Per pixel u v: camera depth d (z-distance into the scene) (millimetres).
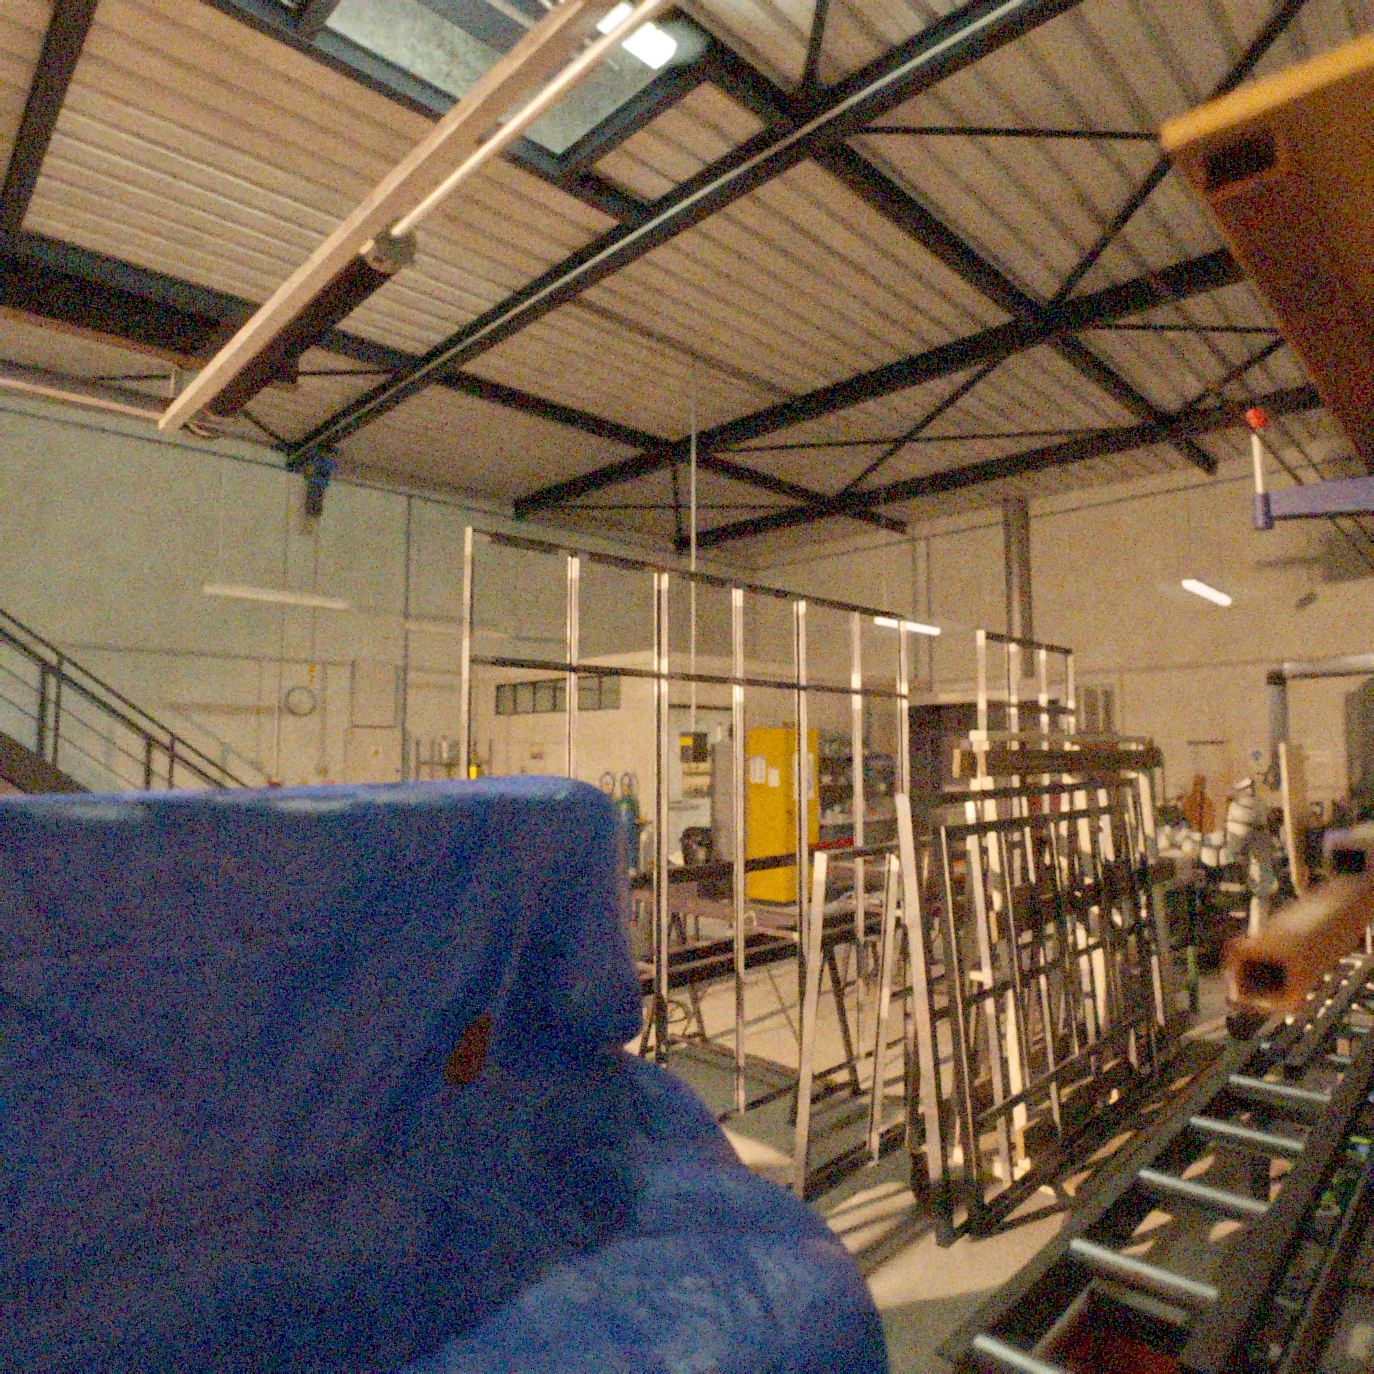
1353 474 9143
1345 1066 2207
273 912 1120
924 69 3984
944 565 12657
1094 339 7127
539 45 1093
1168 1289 1287
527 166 4800
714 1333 989
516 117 1314
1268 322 6780
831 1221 3072
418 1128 1249
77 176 4976
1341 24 3859
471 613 2467
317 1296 1044
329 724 9876
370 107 4501
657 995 2879
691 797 13899
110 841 998
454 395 8338
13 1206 910
